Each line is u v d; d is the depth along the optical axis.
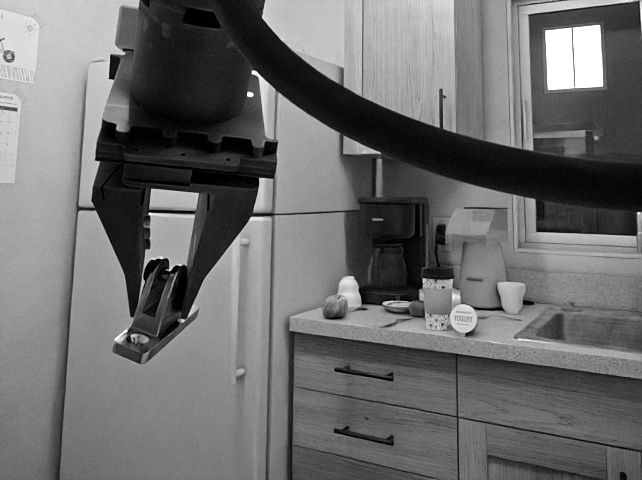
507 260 2.135
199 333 1.783
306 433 1.736
